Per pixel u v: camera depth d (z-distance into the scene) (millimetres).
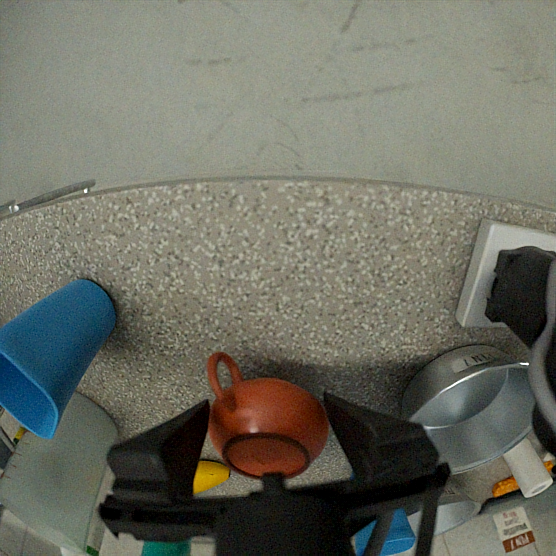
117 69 590
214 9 570
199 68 684
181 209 155
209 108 769
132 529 87
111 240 153
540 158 1022
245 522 85
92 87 590
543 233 188
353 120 877
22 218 123
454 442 294
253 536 80
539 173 1058
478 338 248
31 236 132
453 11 679
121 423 239
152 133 763
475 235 196
